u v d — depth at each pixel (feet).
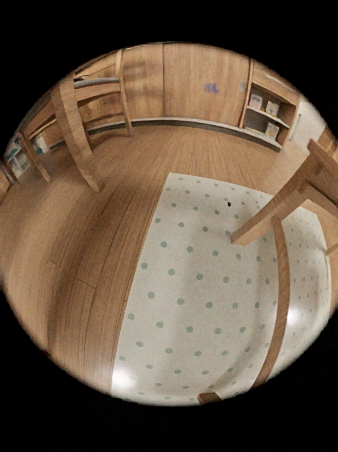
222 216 1.090
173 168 1.473
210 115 2.136
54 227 1.022
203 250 0.926
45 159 2.516
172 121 2.489
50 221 1.066
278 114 1.693
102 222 1.059
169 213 1.102
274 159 1.958
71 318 0.577
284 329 0.238
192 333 0.607
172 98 1.907
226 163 1.595
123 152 1.778
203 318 0.664
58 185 1.439
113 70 1.023
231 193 1.251
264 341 0.480
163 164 1.524
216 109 1.956
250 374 0.296
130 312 0.679
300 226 1.035
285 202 0.454
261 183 1.402
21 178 2.272
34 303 0.522
